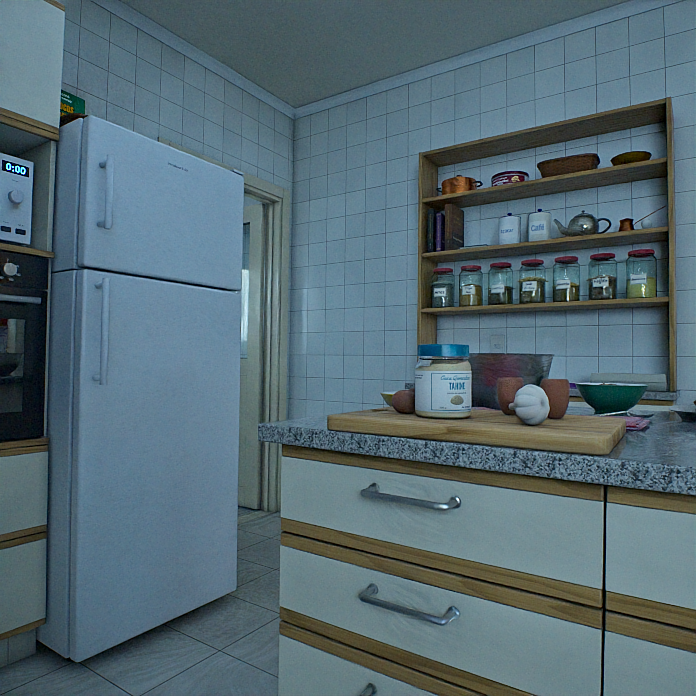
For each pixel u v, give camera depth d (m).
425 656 0.736
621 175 2.413
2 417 1.620
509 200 2.823
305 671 0.853
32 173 1.720
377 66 3.105
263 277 3.621
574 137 2.620
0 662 1.672
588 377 2.583
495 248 2.647
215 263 2.127
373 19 2.671
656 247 2.434
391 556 0.771
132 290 1.817
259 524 3.253
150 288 1.876
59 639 1.699
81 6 2.426
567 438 0.631
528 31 2.742
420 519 0.748
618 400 1.140
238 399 2.229
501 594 0.679
